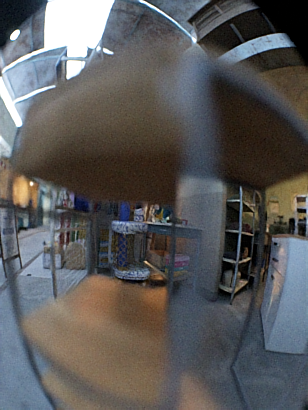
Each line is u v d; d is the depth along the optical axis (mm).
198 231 130
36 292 1089
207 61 114
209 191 127
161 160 186
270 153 259
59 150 149
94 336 290
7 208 185
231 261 1484
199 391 496
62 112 146
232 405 340
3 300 648
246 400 311
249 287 1884
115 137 137
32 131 160
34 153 159
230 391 430
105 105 136
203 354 770
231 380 500
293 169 237
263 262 2191
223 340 871
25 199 5593
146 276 1600
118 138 137
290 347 407
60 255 1904
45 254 1758
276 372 352
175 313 1314
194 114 124
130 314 417
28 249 2421
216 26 568
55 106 149
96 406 243
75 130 145
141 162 200
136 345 291
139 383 191
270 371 396
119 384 182
